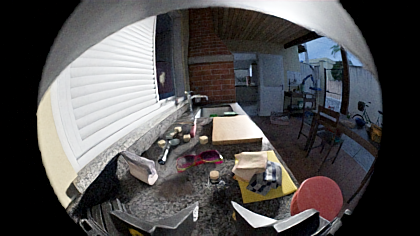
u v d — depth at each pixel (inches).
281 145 67.94
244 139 16.93
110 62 10.00
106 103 10.42
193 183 10.08
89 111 7.52
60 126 2.74
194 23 47.95
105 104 10.28
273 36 87.34
